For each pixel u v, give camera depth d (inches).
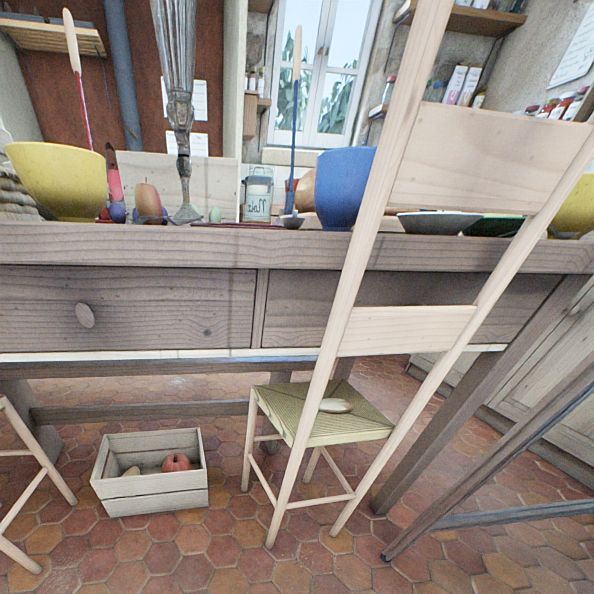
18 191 16.28
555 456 51.43
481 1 57.47
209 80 62.29
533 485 47.42
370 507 42.58
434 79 67.19
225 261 14.22
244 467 40.11
